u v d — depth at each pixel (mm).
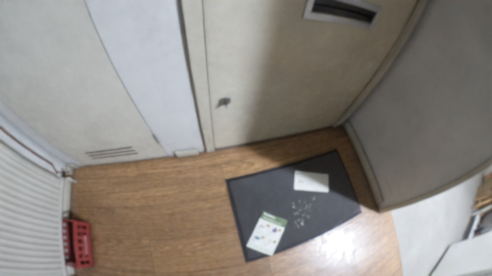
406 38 513
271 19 429
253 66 570
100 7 291
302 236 777
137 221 802
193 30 408
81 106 528
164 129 775
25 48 259
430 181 461
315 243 754
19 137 489
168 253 723
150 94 577
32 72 330
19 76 309
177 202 883
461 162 283
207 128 817
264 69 590
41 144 637
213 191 927
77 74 416
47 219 493
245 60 542
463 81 261
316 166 1002
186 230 802
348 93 831
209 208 874
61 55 343
